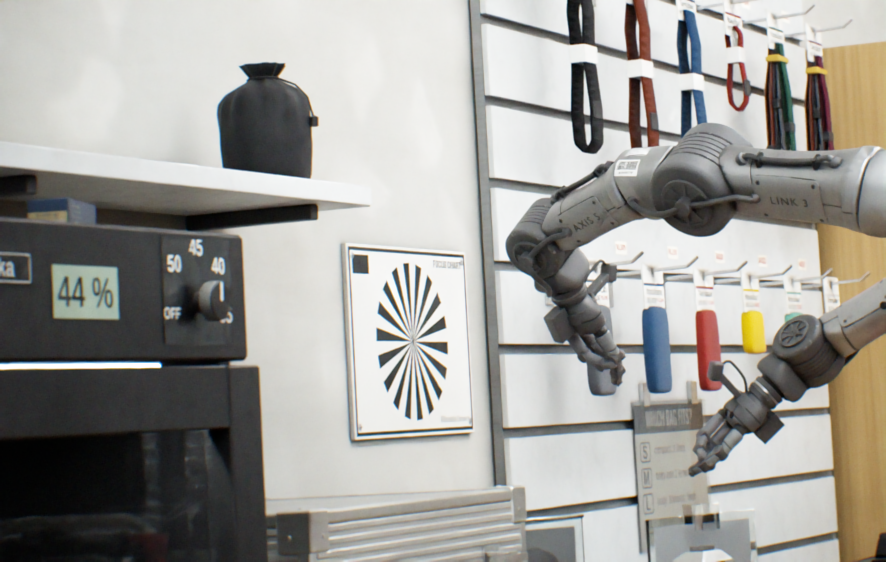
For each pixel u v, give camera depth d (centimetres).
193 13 263.3
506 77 325.4
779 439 406.0
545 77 336.5
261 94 253.3
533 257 260.9
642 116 366.2
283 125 252.9
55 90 239.8
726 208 244.9
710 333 361.7
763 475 397.7
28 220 157.2
